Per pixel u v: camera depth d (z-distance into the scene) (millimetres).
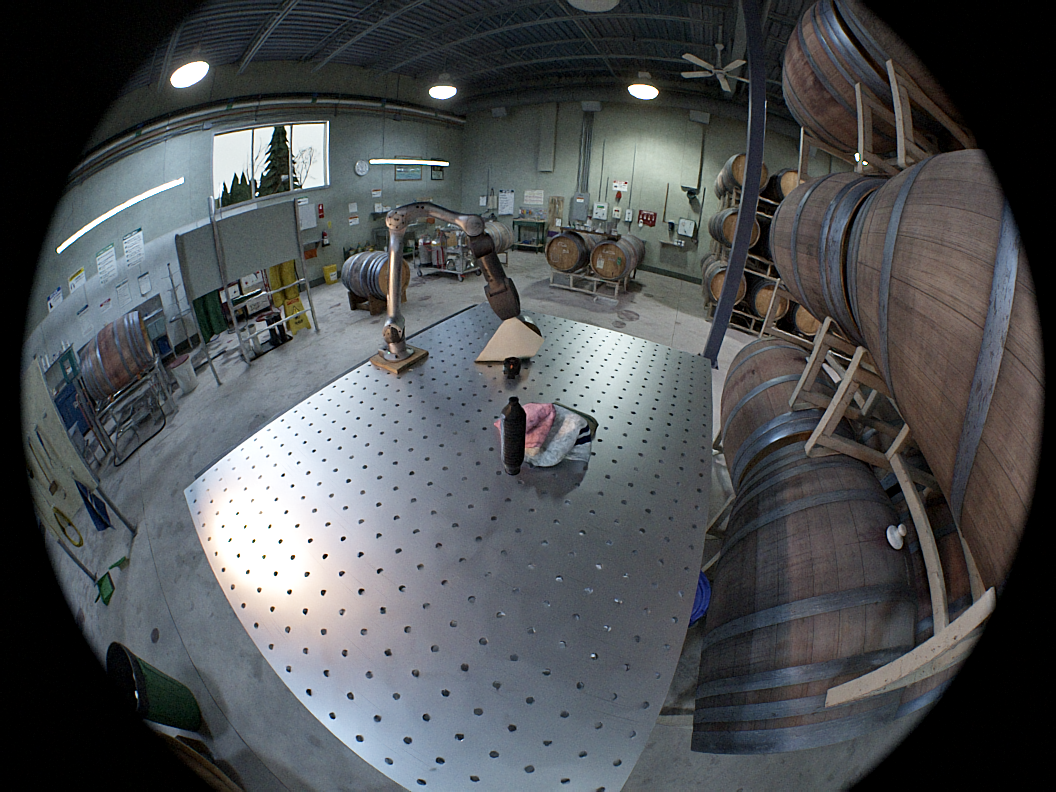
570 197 6927
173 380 2254
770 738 176
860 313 453
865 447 586
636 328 3764
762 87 1328
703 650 560
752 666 355
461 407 813
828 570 380
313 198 4368
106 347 849
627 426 782
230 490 481
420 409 795
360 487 568
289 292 2879
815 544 455
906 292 227
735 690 340
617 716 253
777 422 932
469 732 230
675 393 923
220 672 453
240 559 361
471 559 470
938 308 149
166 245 2053
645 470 657
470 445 699
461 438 716
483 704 270
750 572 564
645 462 677
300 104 2940
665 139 5140
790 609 386
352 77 3424
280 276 2746
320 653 280
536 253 7754
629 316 4118
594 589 433
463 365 994
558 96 4916
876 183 349
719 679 406
